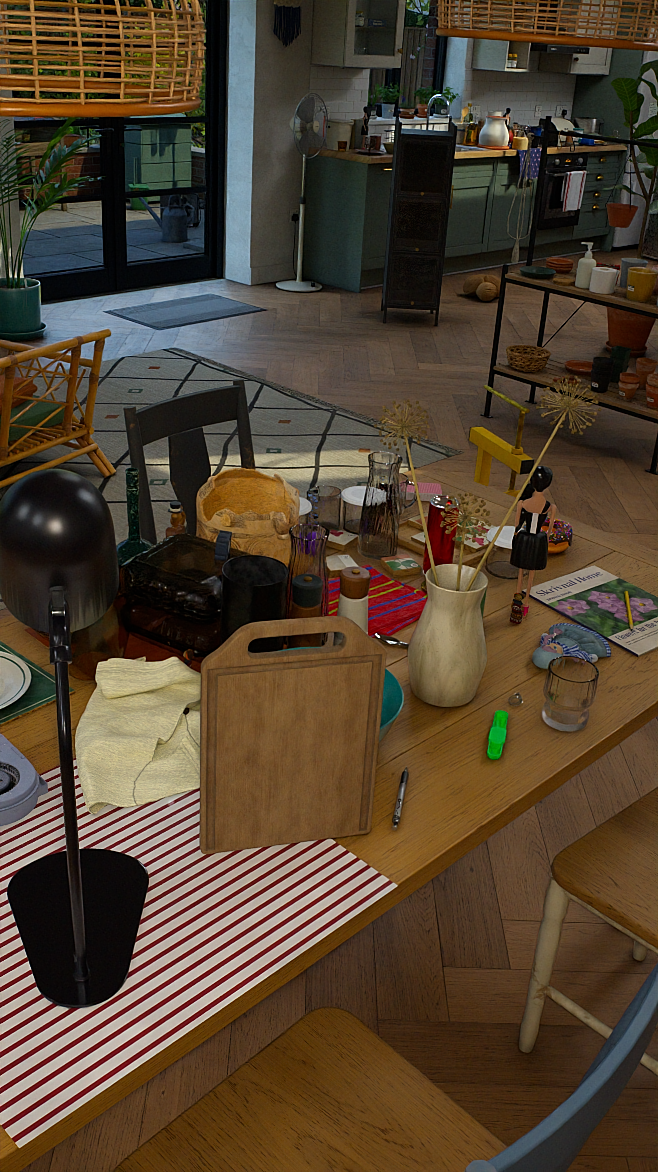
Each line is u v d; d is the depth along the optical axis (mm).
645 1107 1951
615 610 2028
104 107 975
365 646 1297
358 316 7085
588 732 1680
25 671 1703
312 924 1290
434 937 2297
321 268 7881
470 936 2305
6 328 6127
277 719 1315
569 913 2380
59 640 1064
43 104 947
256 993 1217
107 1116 1878
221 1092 1417
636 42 1526
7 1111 1046
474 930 2321
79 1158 1805
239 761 1330
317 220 7768
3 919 1269
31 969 1199
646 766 2878
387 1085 1440
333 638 1893
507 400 3919
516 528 1938
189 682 1703
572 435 5221
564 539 2230
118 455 4649
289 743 1336
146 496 2444
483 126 8287
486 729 1672
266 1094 1418
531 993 1977
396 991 2162
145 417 2420
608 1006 2155
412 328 6883
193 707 1674
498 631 1946
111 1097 1093
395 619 1946
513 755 1616
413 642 1708
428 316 7193
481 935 2309
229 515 1950
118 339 6290
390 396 5603
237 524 1958
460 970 2220
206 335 6468
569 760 1612
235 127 7367
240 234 7646
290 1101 1411
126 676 1676
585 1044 2069
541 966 1936
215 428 5014
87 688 1713
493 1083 1982
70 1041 1123
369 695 1335
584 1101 910
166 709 1631
